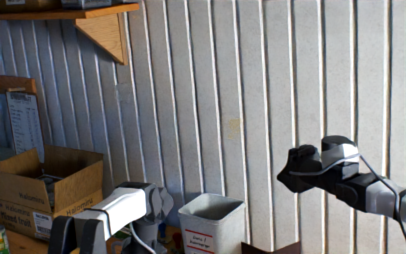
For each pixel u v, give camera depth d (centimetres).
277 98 150.6
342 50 134.9
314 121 145.6
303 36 140.4
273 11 143.6
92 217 96.0
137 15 173.6
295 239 160.7
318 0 135.3
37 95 213.1
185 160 178.9
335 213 149.7
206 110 167.4
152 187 114.1
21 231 192.7
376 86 132.2
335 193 114.7
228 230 156.1
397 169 134.9
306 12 137.9
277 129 153.5
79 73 199.3
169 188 187.4
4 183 187.8
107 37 174.0
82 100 202.6
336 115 141.1
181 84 170.6
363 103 135.5
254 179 163.7
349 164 112.3
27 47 214.5
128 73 183.6
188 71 167.3
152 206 113.3
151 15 170.0
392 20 125.5
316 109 144.2
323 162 114.0
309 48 140.3
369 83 133.1
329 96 140.8
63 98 209.4
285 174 129.0
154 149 186.4
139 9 172.3
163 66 173.0
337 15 133.1
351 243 149.8
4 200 193.7
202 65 163.4
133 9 170.0
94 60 192.2
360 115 137.0
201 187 178.2
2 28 221.6
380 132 134.9
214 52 160.1
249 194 167.4
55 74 209.4
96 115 200.1
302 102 146.2
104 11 160.8
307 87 143.9
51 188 201.8
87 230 92.2
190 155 176.9
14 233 194.7
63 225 94.0
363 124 137.2
